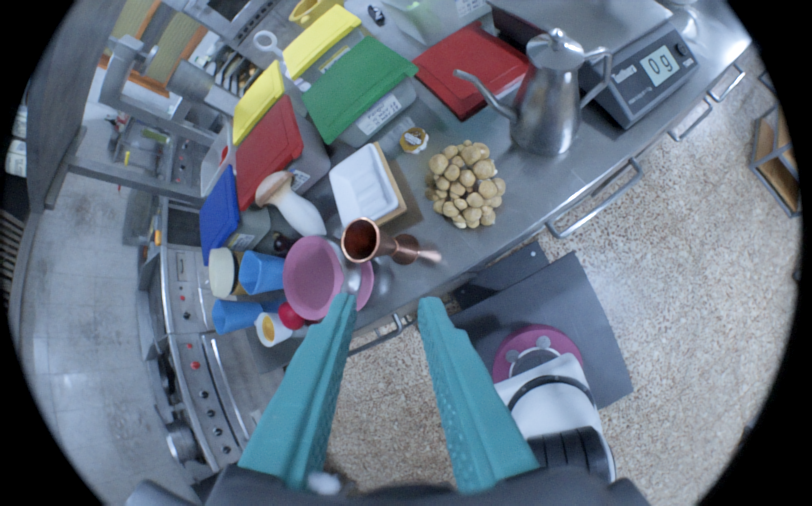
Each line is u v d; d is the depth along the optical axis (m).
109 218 1.178
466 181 0.236
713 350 0.487
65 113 0.132
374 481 1.142
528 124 0.230
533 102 0.201
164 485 0.566
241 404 0.991
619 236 0.846
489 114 0.304
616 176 0.558
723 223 0.549
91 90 1.004
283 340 0.412
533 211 0.264
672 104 0.179
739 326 0.417
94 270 0.927
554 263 0.394
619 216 0.855
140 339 1.039
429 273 0.310
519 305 0.411
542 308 0.391
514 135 0.274
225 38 1.256
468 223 0.277
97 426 0.455
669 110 0.182
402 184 0.347
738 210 0.492
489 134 0.300
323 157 0.404
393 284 0.330
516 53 0.284
